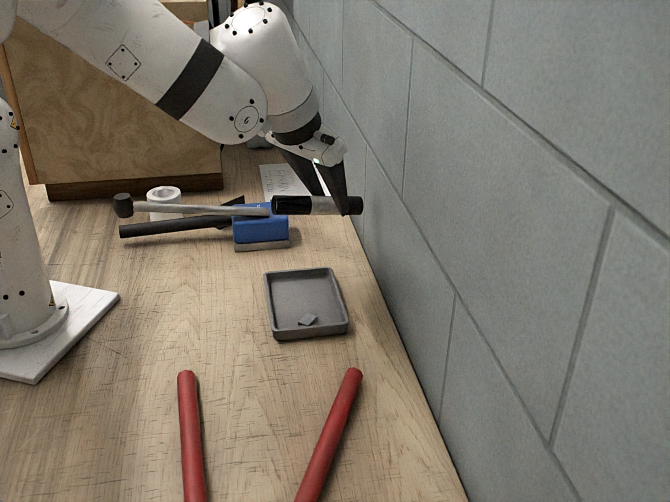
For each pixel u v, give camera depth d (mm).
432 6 626
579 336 406
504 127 489
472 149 556
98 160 1129
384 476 661
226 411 737
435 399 728
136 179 1190
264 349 831
